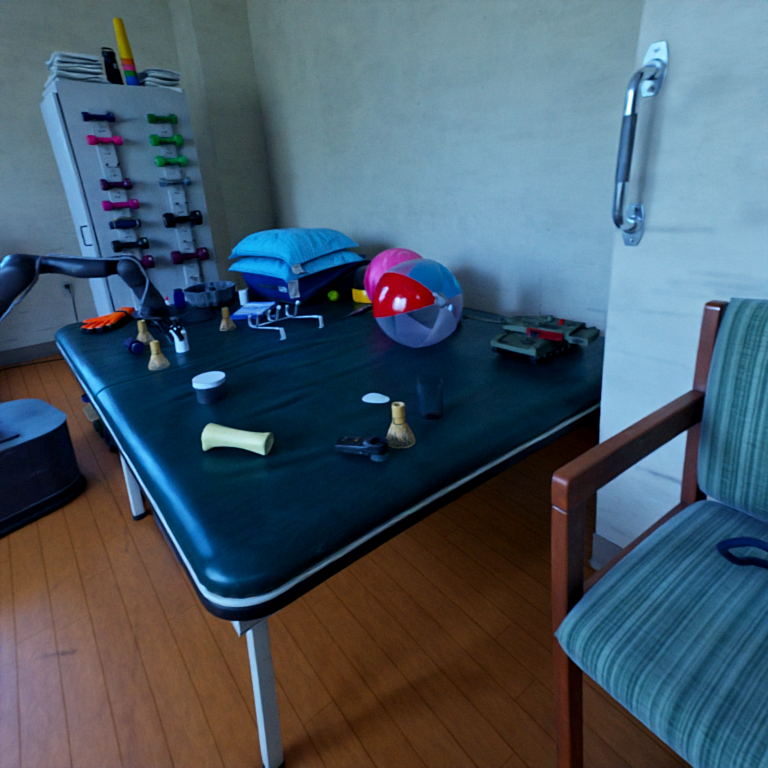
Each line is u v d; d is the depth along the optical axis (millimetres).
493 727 1082
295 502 986
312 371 1631
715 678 687
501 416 1252
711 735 638
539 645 1236
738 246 1010
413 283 1653
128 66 2752
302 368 1666
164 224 2913
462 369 1549
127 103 2723
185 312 2527
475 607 1337
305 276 2449
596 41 1810
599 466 800
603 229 1920
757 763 613
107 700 1207
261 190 3938
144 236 2887
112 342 2122
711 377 943
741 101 964
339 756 1052
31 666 1313
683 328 1116
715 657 710
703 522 941
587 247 1984
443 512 1684
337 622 1322
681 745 651
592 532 1568
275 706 994
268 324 2202
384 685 1168
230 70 3639
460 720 1096
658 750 1045
